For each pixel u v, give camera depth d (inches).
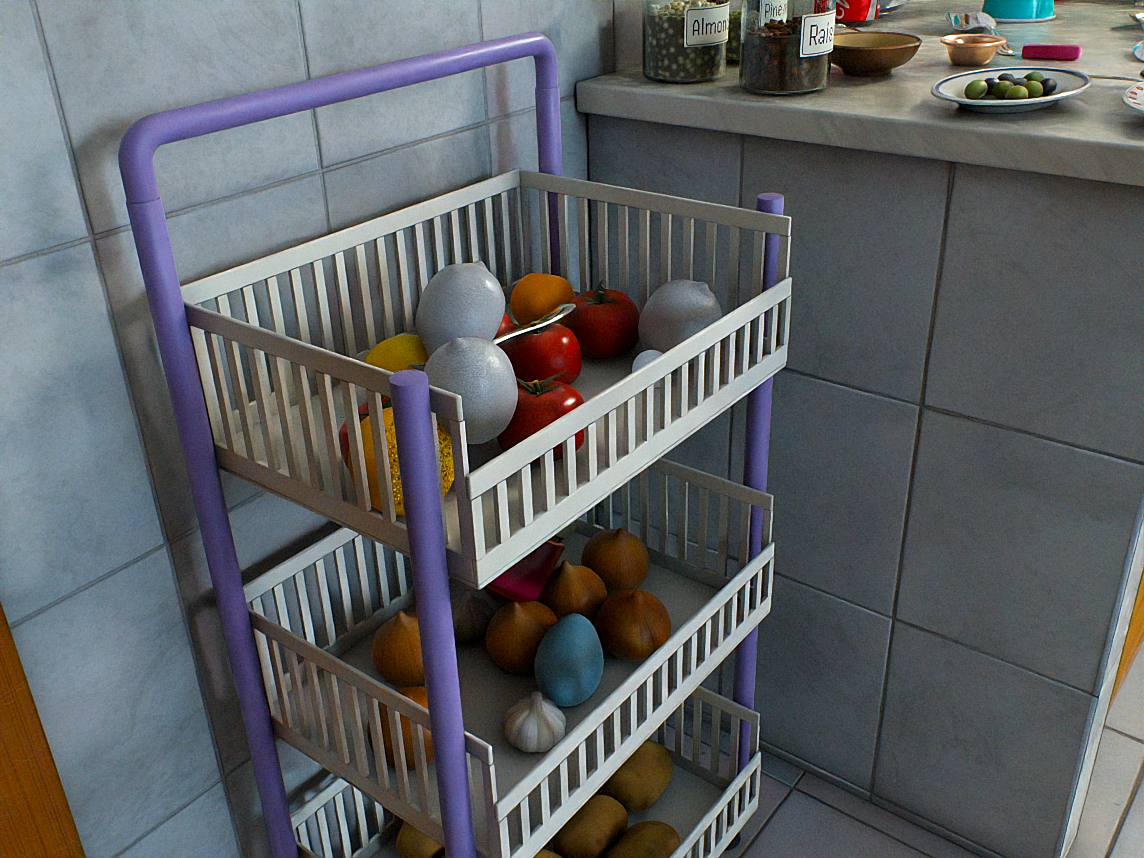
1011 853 46.27
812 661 48.94
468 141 39.96
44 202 28.27
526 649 37.60
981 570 41.84
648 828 42.94
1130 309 34.86
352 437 26.97
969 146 35.17
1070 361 36.66
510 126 41.56
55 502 30.74
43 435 29.93
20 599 30.70
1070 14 54.54
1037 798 44.36
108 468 31.78
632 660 38.56
